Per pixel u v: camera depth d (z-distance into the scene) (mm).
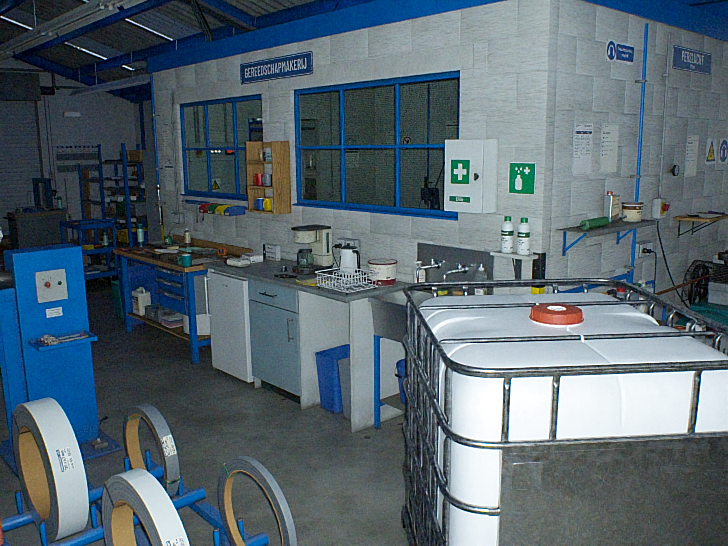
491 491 1981
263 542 2773
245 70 5609
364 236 4793
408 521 3037
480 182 3777
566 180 3805
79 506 2662
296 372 4628
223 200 6166
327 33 4728
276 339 4757
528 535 1972
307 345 4628
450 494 2042
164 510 2087
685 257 5109
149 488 2142
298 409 4680
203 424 4440
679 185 4860
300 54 5038
